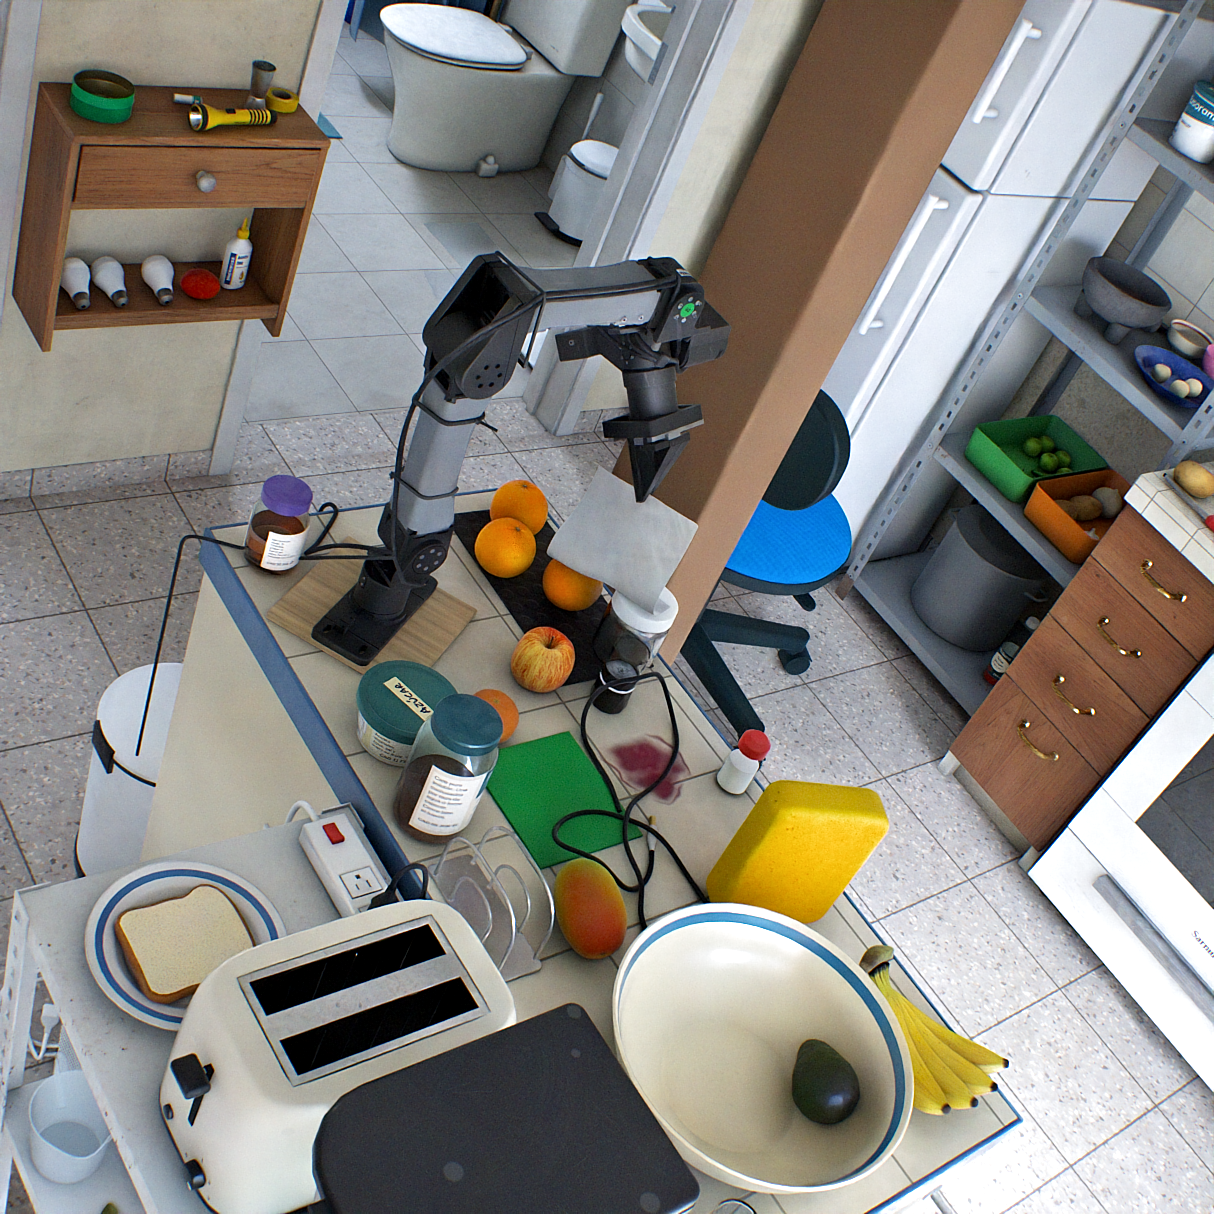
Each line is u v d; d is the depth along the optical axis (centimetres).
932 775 338.4
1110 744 300.3
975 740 327.8
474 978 122.8
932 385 339.4
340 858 146.9
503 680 174.9
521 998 143.2
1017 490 334.1
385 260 419.4
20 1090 159.5
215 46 251.7
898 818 323.5
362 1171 94.9
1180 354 323.7
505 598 185.4
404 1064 114.6
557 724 172.8
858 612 375.2
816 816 149.1
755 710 333.0
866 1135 138.1
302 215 266.8
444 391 150.9
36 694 264.2
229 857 145.8
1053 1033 292.5
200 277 269.7
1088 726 303.9
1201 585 278.6
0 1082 153.5
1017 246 316.6
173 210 271.3
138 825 223.7
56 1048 217.2
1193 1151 282.2
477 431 373.6
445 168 472.0
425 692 160.3
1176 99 309.3
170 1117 119.9
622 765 171.6
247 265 278.1
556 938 150.0
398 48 436.9
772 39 325.1
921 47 173.0
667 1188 101.9
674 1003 146.1
